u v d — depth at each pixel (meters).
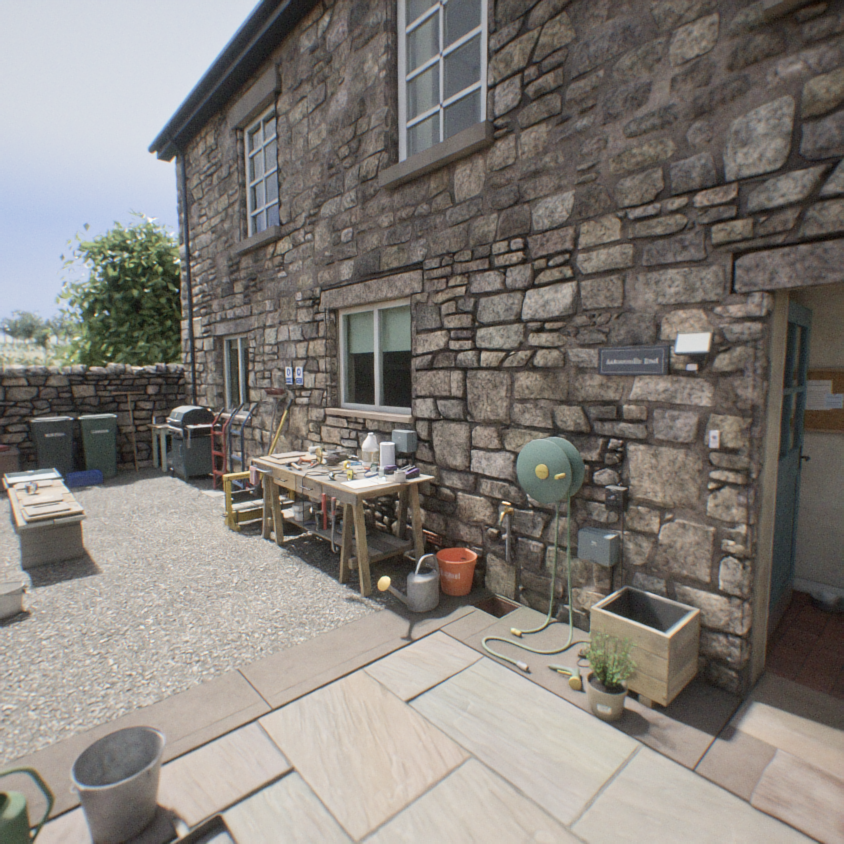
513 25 3.232
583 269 2.988
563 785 1.982
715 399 2.512
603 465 3.013
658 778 2.011
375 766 2.081
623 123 2.760
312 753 2.154
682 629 2.432
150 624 3.260
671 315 2.636
